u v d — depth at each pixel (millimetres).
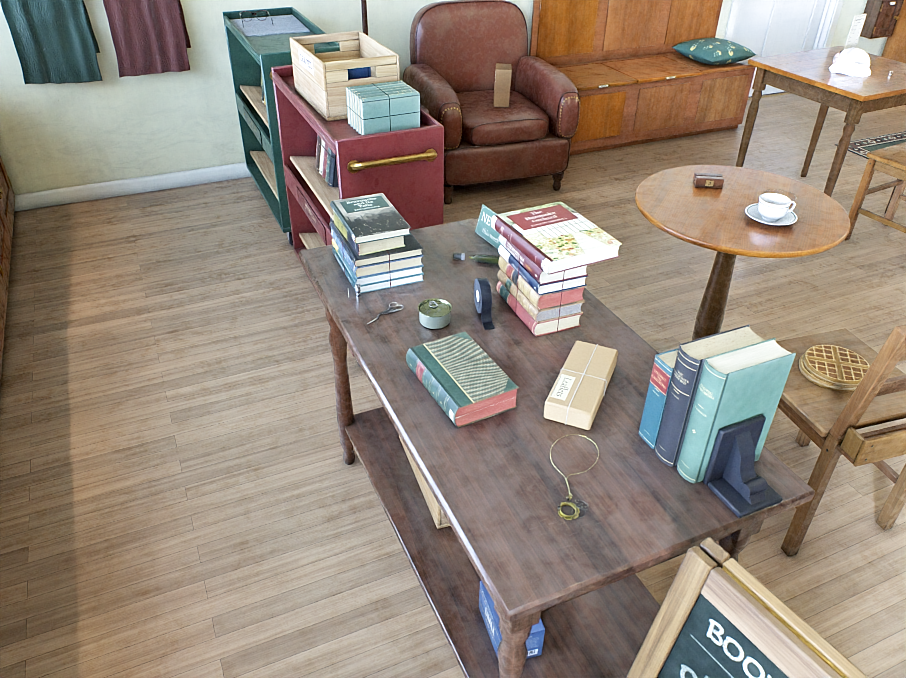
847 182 4392
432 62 4147
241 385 2734
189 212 3918
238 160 4259
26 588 2004
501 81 3919
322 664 1838
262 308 3165
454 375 1487
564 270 1595
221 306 3172
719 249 2125
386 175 2364
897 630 1942
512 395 1467
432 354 1544
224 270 3424
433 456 1372
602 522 1248
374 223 1817
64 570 2054
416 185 2430
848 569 2099
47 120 3745
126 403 2640
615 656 1676
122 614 1944
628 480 1329
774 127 5174
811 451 2493
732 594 1048
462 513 1260
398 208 2448
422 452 1380
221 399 2667
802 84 3644
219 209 3954
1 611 1945
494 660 1663
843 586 2052
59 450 2440
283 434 2521
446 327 1721
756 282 3412
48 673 1807
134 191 4093
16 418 2566
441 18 4067
